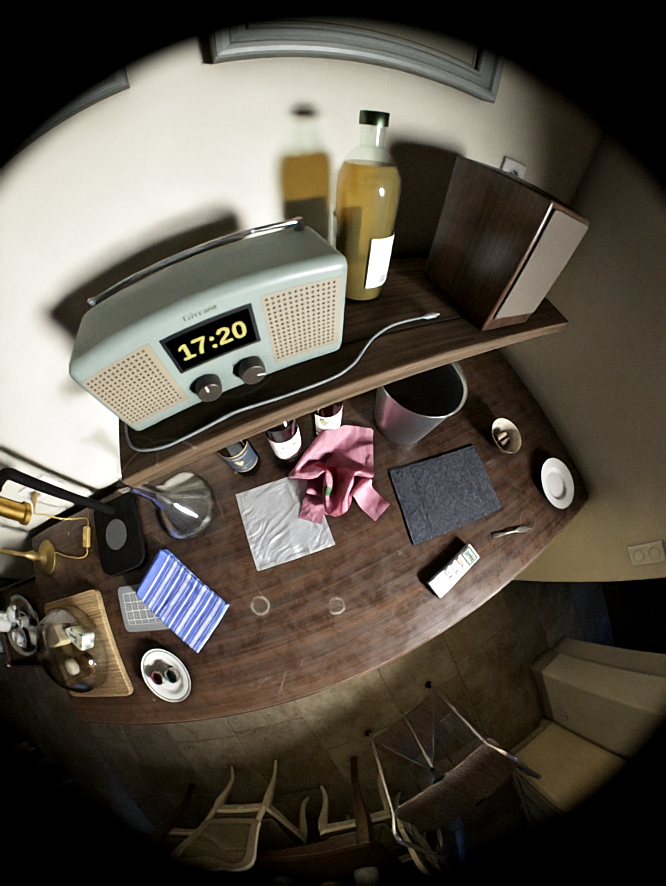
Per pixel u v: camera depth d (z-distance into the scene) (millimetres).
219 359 225
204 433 262
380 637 519
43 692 818
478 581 561
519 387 792
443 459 681
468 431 719
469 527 615
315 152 204
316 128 170
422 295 355
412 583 567
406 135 193
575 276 436
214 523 617
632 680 396
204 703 435
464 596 549
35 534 561
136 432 262
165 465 255
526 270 216
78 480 550
